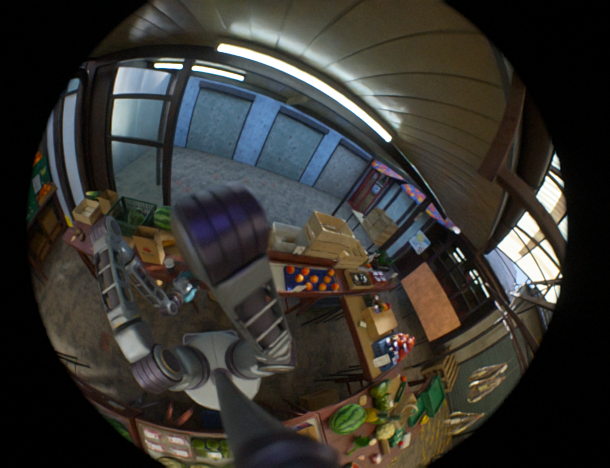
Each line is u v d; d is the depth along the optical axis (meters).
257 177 4.484
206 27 0.201
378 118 0.738
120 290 0.224
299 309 2.048
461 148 0.340
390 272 4.083
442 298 2.083
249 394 0.360
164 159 0.831
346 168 5.727
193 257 0.123
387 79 0.321
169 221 0.917
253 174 4.518
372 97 0.534
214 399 0.287
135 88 1.129
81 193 0.575
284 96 1.850
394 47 0.155
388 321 1.248
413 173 1.361
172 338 1.018
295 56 0.438
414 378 1.562
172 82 1.203
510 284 0.983
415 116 0.435
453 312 1.755
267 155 4.843
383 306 1.274
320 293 1.311
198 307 1.427
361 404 0.593
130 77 0.795
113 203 0.716
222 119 3.680
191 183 2.873
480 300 2.178
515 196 0.051
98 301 0.644
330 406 0.599
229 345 0.488
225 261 0.146
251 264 0.185
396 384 0.776
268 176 4.900
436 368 1.448
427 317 2.234
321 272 1.508
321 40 0.260
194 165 3.417
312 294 1.293
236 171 4.178
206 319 1.379
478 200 0.517
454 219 1.737
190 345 0.407
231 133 4.055
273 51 0.422
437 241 4.312
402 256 4.079
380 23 0.098
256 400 0.923
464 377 1.017
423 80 0.206
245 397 0.117
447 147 0.435
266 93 1.811
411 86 0.272
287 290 1.194
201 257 0.124
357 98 0.651
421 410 0.530
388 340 1.025
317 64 0.455
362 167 5.792
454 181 0.676
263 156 4.851
